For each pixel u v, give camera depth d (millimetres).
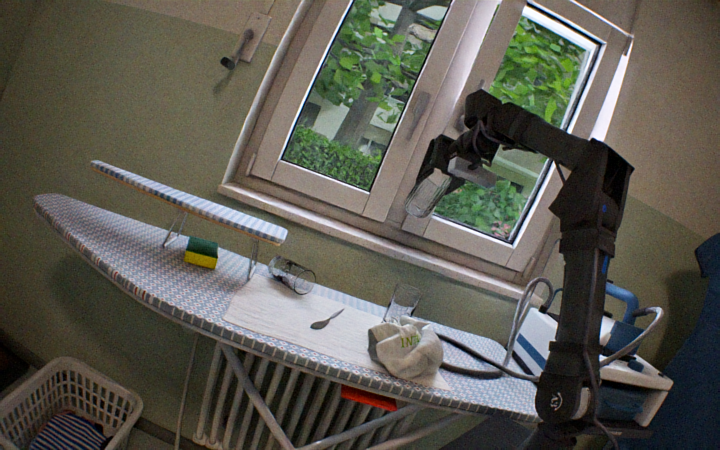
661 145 1240
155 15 1005
